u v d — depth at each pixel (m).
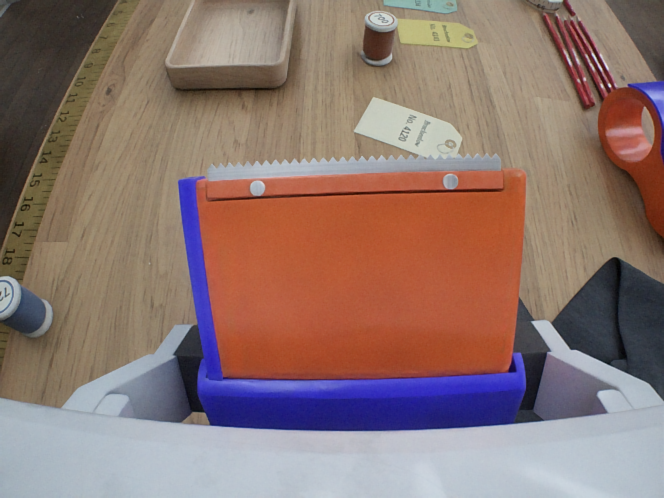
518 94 0.395
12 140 1.489
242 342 0.080
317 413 0.083
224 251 0.075
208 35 0.414
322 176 0.071
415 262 0.074
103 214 0.316
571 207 0.336
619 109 0.352
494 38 0.437
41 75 1.670
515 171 0.069
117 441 0.057
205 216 0.073
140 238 0.308
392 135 0.359
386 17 0.369
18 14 1.935
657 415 0.056
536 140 0.368
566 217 0.331
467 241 0.072
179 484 0.051
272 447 0.058
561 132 0.375
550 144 0.367
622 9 2.151
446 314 0.076
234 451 0.057
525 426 0.060
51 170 0.335
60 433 0.057
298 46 0.413
